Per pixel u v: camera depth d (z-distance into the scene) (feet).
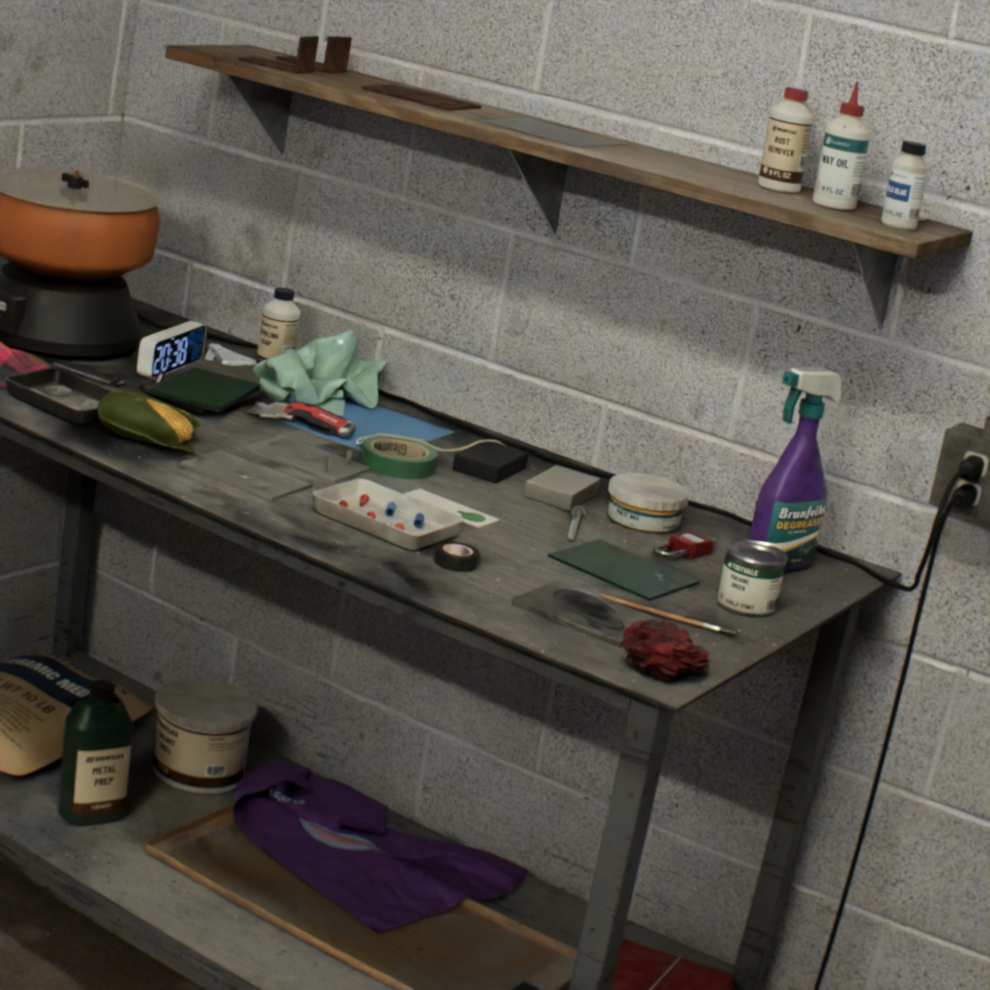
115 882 8.738
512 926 8.952
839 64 8.511
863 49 8.443
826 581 8.208
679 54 8.946
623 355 9.212
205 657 10.845
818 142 8.593
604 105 9.180
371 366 9.899
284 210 10.287
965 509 8.099
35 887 9.769
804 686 8.790
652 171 8.336
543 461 9.248
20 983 8.835
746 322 8.845
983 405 8.238
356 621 10.214
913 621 8.473
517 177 9.475
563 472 8.867
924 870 8.493
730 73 8.810
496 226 9.570
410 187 9.829
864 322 8.525
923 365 8.383
